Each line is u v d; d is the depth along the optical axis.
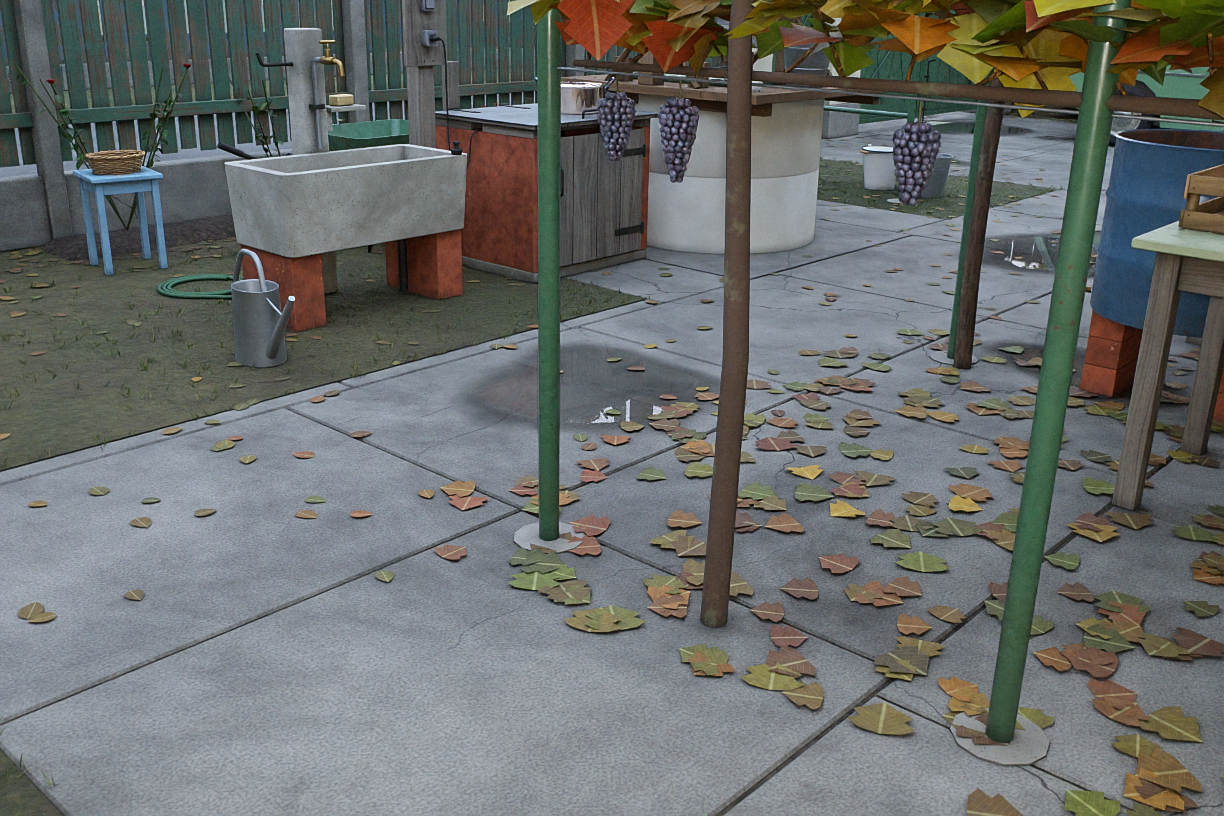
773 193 6.086
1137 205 3.711
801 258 6.066
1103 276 3.907
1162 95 10.352
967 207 4.253
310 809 1.975
